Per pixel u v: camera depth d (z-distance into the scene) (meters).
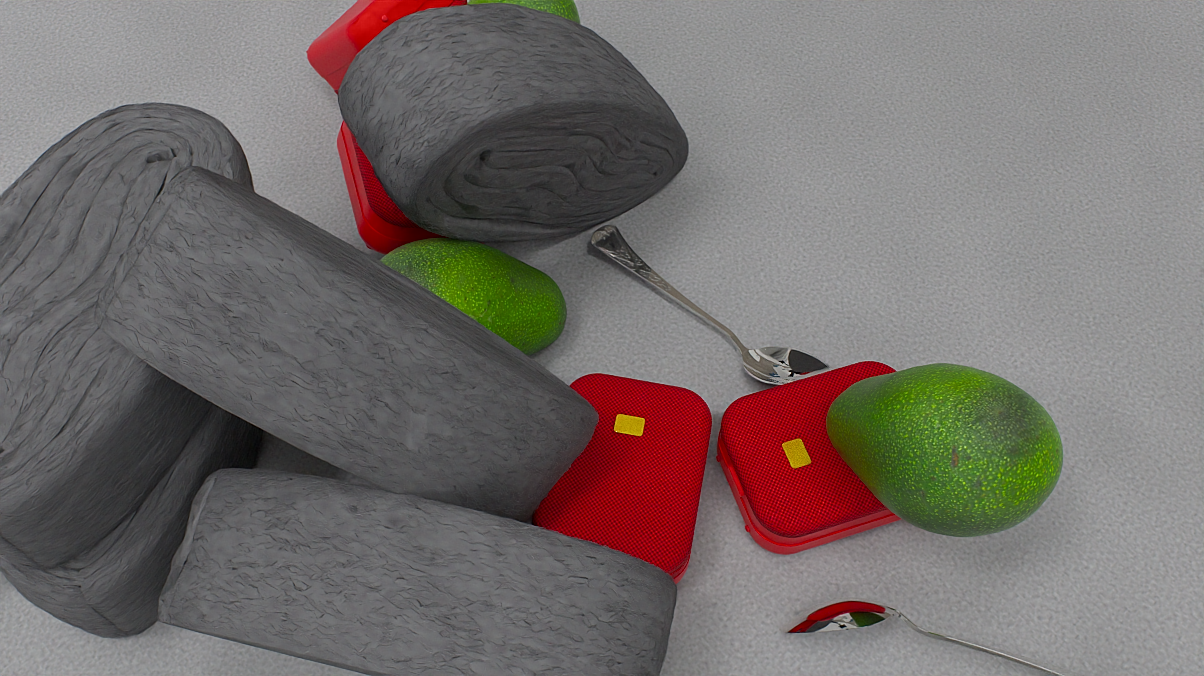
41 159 0.437
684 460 0.458
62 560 0.405
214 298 0.338
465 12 0.440
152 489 0.424
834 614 0.437
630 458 0.459
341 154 0.548
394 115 0.423
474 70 0.422
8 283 0.407
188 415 0.423
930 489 0.387
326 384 0.353
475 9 0.445
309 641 0.366
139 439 0.395
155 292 0.338
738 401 0.474
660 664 0.392
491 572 0.365
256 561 0.380
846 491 0.451
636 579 0.381
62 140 0.444
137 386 0.385
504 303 0.480
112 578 0.409
